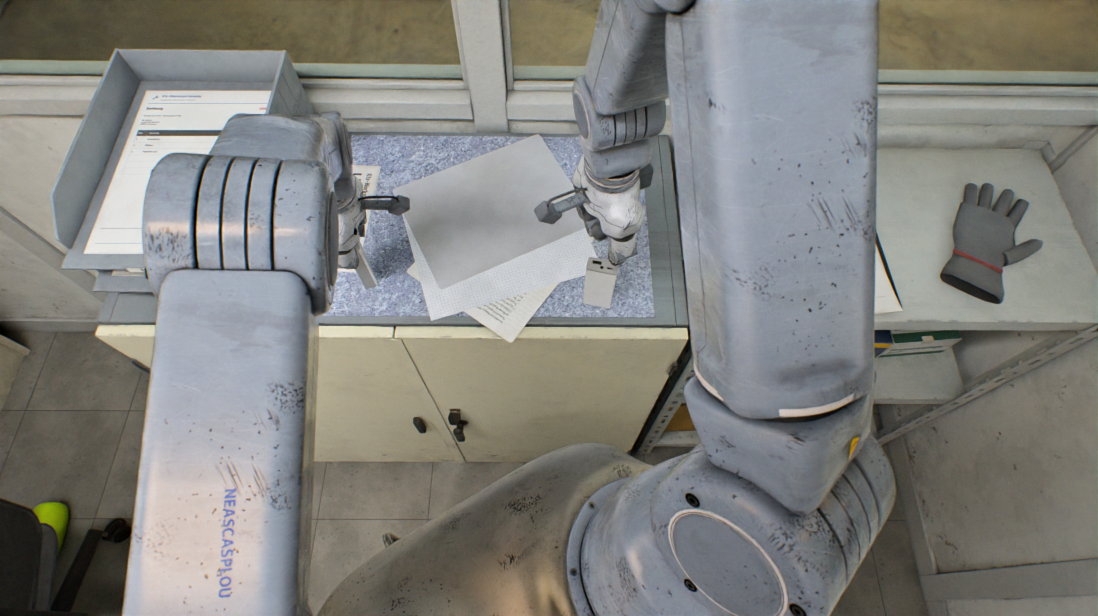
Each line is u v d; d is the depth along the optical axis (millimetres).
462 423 1344
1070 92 1078
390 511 1706
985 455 1419
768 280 281
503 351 991
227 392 316
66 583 1496
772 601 333
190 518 297
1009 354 1347
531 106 1066
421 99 1062
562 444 1534
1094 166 1140
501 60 986
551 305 964
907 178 1122
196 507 299
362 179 1066
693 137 290
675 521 367
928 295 1014
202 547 295
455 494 1729
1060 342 1111
